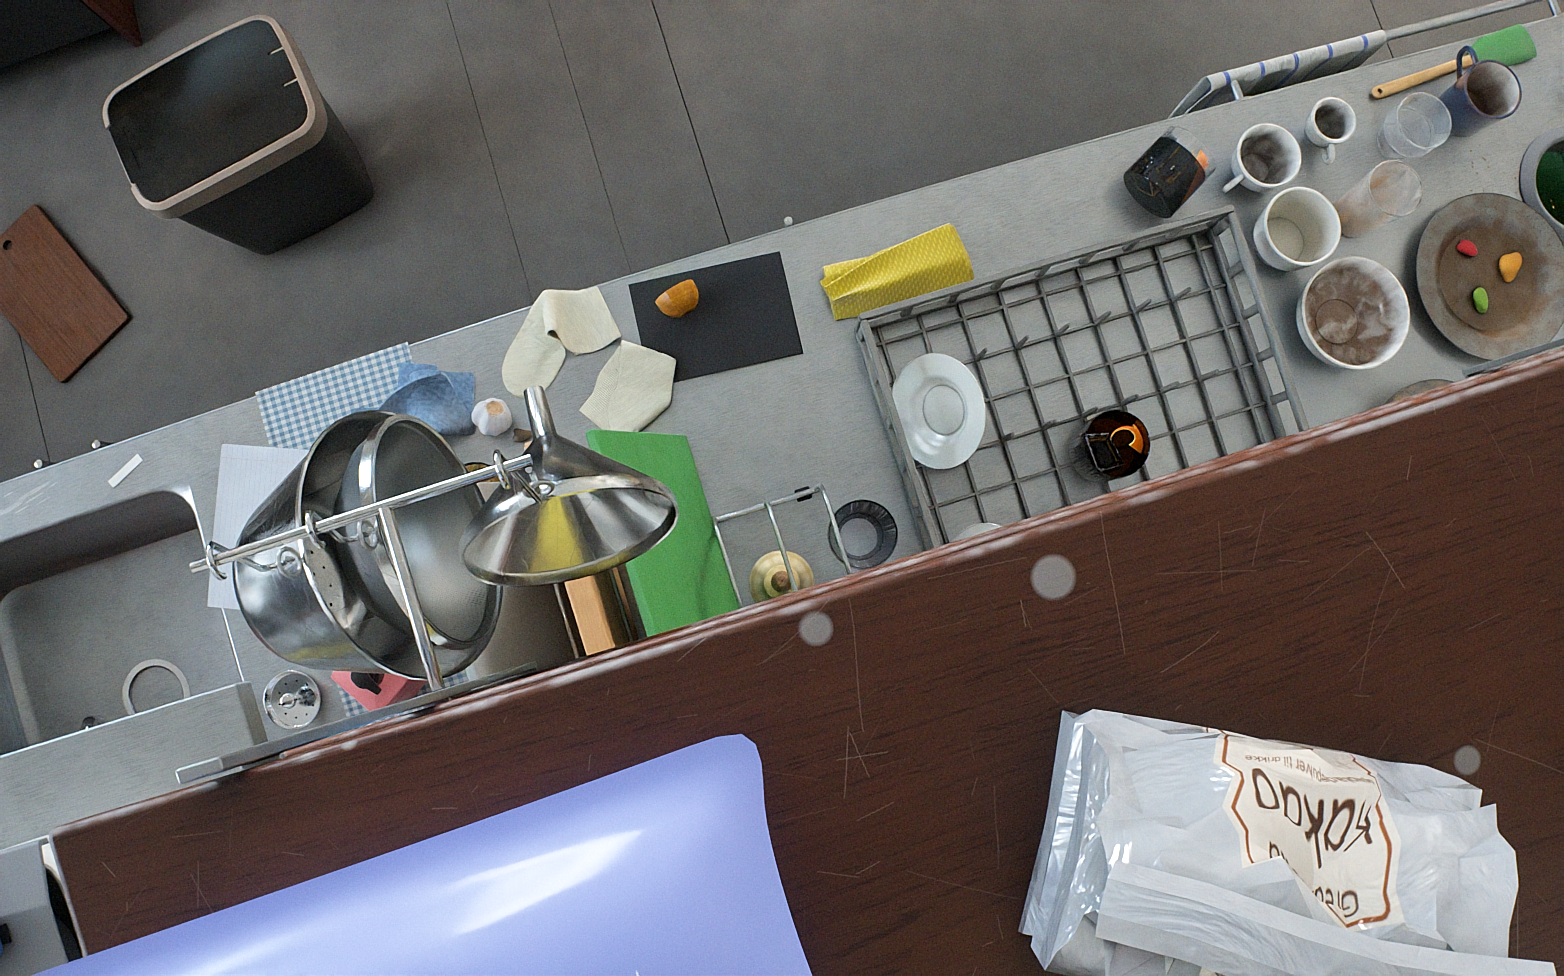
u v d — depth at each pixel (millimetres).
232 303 2644
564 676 433
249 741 854
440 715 431
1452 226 1740
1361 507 434
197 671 1994
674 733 430
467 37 2675
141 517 1861
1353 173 1765
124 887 427
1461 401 436
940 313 1753
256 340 2639
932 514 1738
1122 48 2674
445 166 2659
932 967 426
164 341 2639
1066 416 1745
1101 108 2666
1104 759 387
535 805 388
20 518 1738
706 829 378
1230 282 1733
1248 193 1763
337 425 913
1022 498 1726
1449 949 337
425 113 2666
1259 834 366
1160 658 431
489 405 1707
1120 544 433
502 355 1750
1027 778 429
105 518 1794
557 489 864
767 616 433
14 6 2375
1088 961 378
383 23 2677
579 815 386
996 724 430
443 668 938
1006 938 426
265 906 386
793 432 1744
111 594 2000
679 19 2677
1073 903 384
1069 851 398
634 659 432
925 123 2664
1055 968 387
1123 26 2677
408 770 429
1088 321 1752
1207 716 430
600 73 2670
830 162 2659
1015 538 434
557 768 429
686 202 2655
